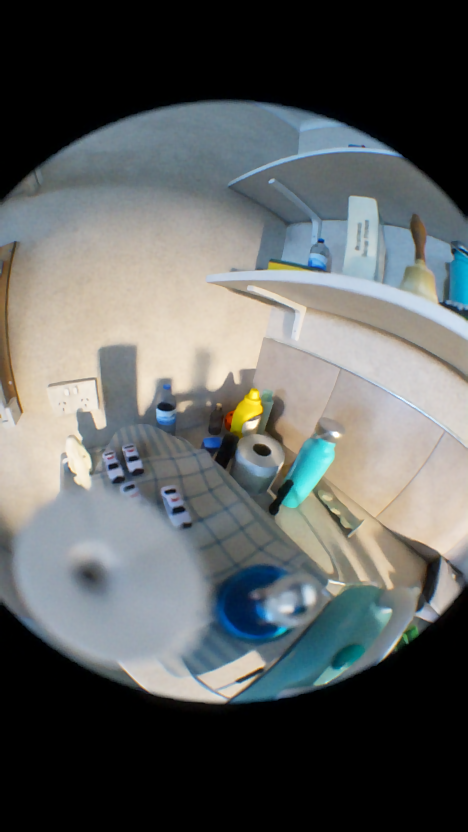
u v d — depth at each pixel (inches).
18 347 7.78
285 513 13.96
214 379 21.88
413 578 4.80
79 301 9.90
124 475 10.52
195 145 4.68
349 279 6.04
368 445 14.04
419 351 9.28
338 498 15.69
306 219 13.24
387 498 12.03
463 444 5.76
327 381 17.04
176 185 7.96
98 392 14.39
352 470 15.49
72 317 10.14
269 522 10.05
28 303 6.94
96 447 16.19
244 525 9.67
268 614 2.34
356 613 2.68
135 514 2.25
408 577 5.27
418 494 9.24
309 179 6.12
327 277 6.87
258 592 3.88
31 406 10.33
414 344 9.55
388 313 6.53
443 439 7.69
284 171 6.00
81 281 9.17
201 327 17.62
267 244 16.21
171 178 7.20
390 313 6.34
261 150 6.73
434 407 8.67
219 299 17.10
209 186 9.23
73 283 8.83
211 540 8.50
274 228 15.31
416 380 9.95
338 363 16.04
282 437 22.89
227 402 25.07
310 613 2.16
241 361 22.99
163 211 9.30
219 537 8.75
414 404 10.30
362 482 14.51
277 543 8.68
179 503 9.38
